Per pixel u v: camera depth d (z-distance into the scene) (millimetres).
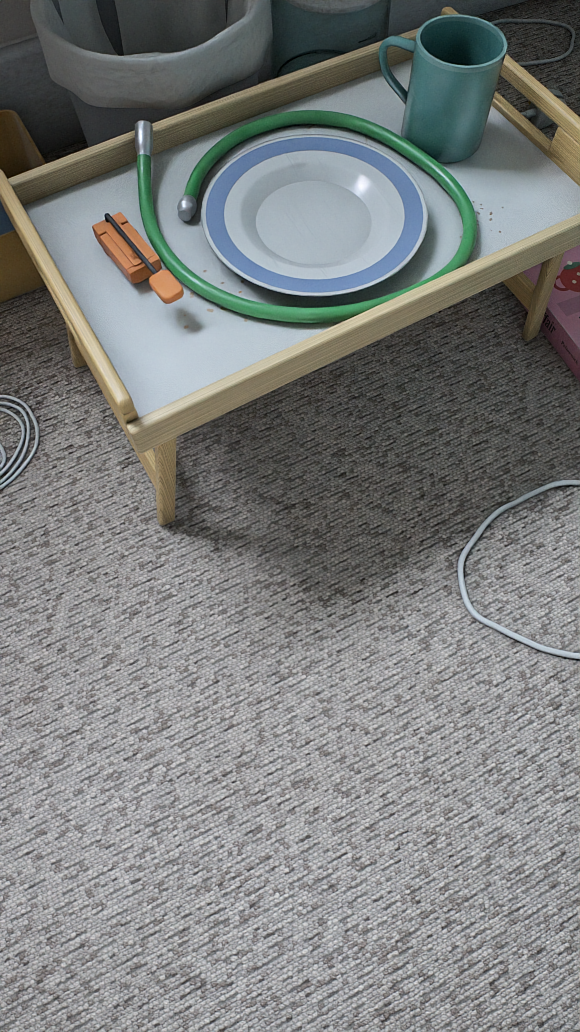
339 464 758
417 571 706
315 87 693
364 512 734
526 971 559
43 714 649
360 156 635
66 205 635
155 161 658
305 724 644
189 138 668
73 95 731
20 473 756
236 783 623
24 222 563
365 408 788
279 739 639
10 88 871
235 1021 547
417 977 559
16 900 584
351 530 726
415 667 666
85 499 743
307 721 645
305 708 650
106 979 559
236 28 656
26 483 751
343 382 803
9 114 864
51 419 785
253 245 593
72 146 977
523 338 827
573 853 596
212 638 679
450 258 604
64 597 697
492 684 658
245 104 669
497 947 567
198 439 772
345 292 564
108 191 642
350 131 675
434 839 602
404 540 720
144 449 528
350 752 634
